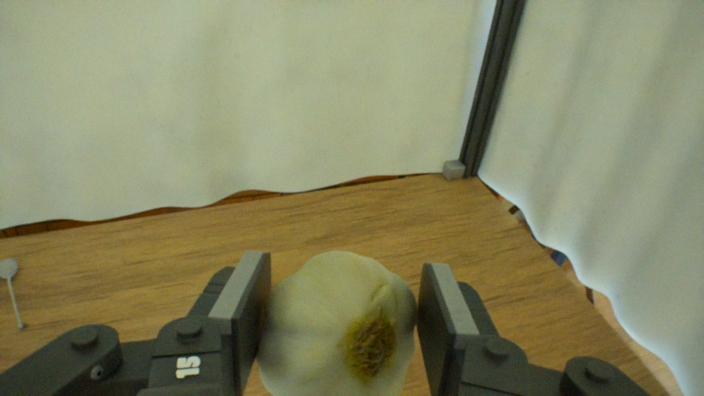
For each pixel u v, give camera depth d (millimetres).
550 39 578
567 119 571
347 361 106
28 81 489
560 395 77
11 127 524
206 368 72
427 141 741
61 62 492
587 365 76
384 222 668
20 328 470
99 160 582
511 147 695
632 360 488
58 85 504
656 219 479
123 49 509
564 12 547
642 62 457
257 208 677
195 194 656
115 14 482
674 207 449
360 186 739
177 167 622
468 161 749
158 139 591
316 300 104
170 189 648
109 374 75
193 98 567
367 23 591
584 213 584
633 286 510
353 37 597
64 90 511
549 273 598
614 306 549
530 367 85
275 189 712
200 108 582
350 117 674
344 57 610
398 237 642
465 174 767
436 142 745
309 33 569
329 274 108
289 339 103
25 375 66
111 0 472
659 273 468
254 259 116
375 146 728
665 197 462
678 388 1265
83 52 498
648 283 484
